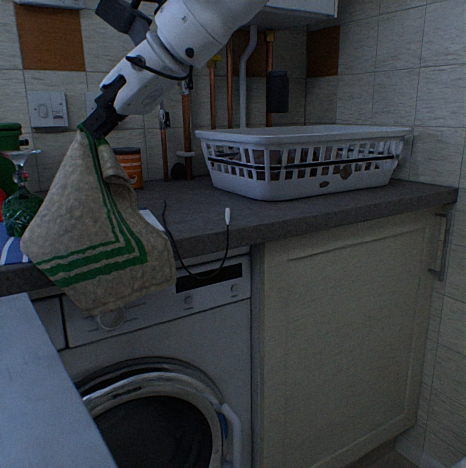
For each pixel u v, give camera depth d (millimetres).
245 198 1031
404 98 1217
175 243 716
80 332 739
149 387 789
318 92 1495
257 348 954
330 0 1153
